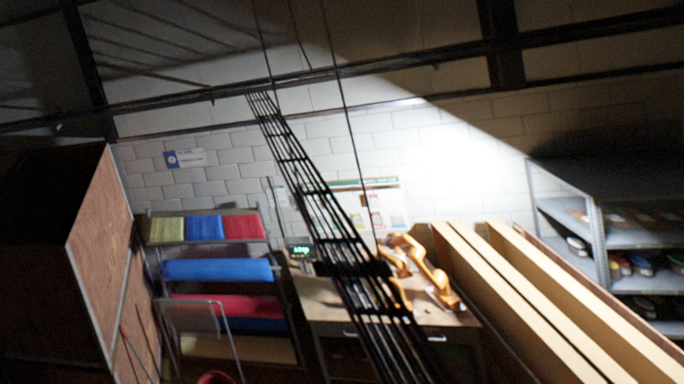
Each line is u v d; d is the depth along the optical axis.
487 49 2.099
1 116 3.648
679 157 2.101
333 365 2.584
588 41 2.195
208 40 2.868
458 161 2.543
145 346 2.805
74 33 3.079
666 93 2.145
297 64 2.712
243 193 3.069
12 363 2.453
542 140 2.373
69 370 2.295
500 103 2.396
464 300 2.587
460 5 2.341
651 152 2.186
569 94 2.279
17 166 3.400
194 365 2.963
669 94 2.142
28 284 2.219
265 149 2.930
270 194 2.998
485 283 2.276
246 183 3.042
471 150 2.506
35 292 2.216
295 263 2.883
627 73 2.166
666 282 2.045
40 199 3.469
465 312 2.222
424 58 2.258
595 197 2.016
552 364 1.886
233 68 2.859
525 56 2.301
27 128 3.188
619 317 1.792
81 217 2.347
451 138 2.525
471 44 2.270
